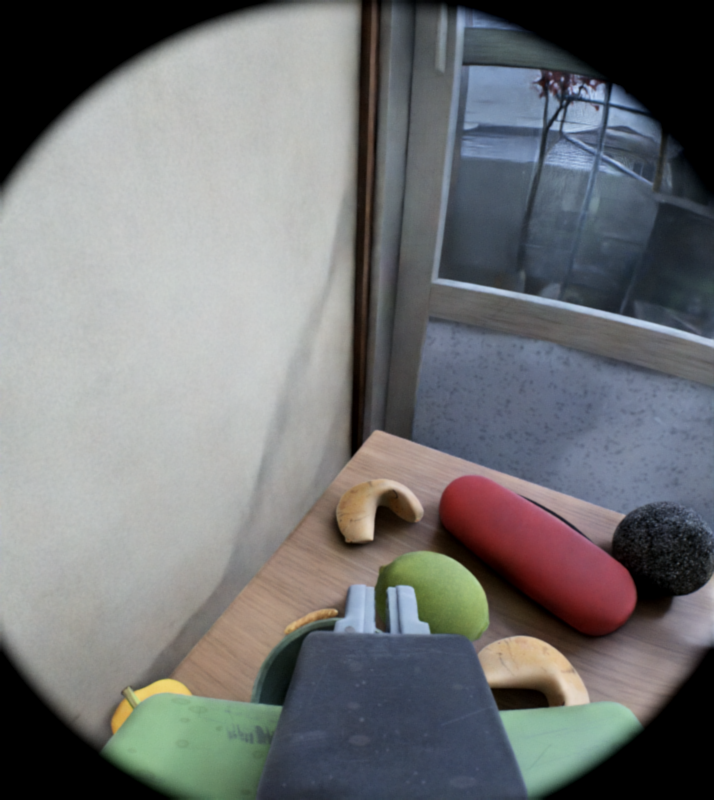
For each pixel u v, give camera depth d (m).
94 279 0.165
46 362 0.156
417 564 0.215
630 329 0.340
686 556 0.224
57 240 0.144
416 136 0.342
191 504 0.274
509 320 0.395
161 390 0.221
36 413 0.158
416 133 0.341
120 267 0.174
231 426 0.289
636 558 0.244
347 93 0.281
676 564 0.226
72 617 0.201
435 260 0.404
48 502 0.174
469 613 0.200
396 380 0.507
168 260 0.197
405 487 0.324
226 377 0.268
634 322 0.341
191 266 0.212
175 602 0.287
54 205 0.137
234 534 0.336
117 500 0.213
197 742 0.060
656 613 0.243
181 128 0.175
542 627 0.241
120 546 0.224
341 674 0.055
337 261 0.352
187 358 0.231
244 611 0.248
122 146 0.153
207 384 0.253
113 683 0.243
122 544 0.225
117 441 0.203
